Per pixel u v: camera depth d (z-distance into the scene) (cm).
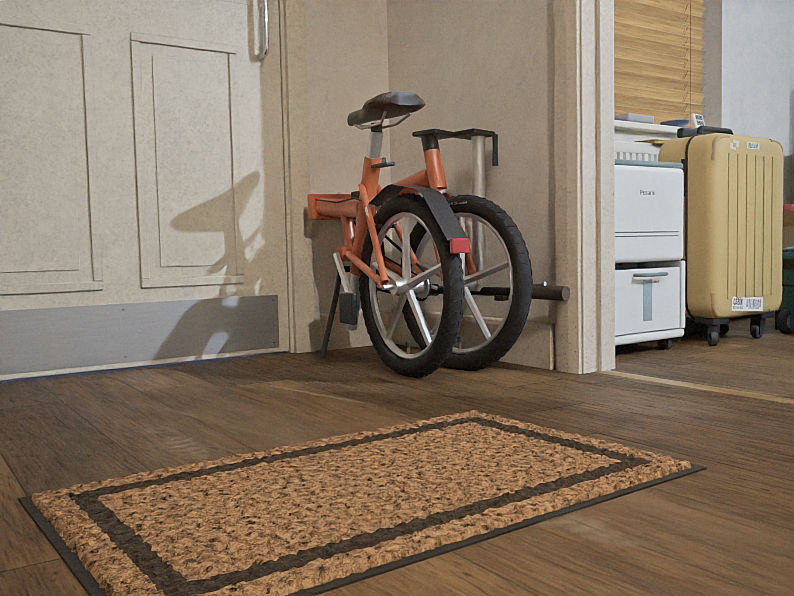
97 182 183.1
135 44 186.6
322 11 214.9
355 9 220.7
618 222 187.8
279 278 211.2
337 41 217.9
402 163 224.2
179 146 193.9
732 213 206.5
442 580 67.0
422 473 96.0
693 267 208.5
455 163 203.8
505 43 185.4
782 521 79.2
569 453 102.9
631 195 190.1
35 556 74.3
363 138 224.0
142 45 188.2
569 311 170.8
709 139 203.9
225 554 71.5
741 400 138.6
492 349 170.3
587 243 169.2
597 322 172.0
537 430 116.1
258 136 206.0
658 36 306.4
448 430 116.9
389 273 177.6
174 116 192.9
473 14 194.5
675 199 199.6
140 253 189.5
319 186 216.7
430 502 84.9
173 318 195.2
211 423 129.5
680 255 201.8
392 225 179.5
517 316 165.4
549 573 68.0
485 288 185.6
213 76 198.0
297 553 71.4
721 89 318.3
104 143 184.3
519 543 74.9
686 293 210.4
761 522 79.0
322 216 208.0
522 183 183.2
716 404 135.7
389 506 83.9
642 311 194.3
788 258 228.8
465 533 76.0
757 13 329.9
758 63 331.9
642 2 301.3
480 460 100.8
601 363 171.8
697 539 74.9
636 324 193.2
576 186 167.7
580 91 166.6
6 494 93.7
